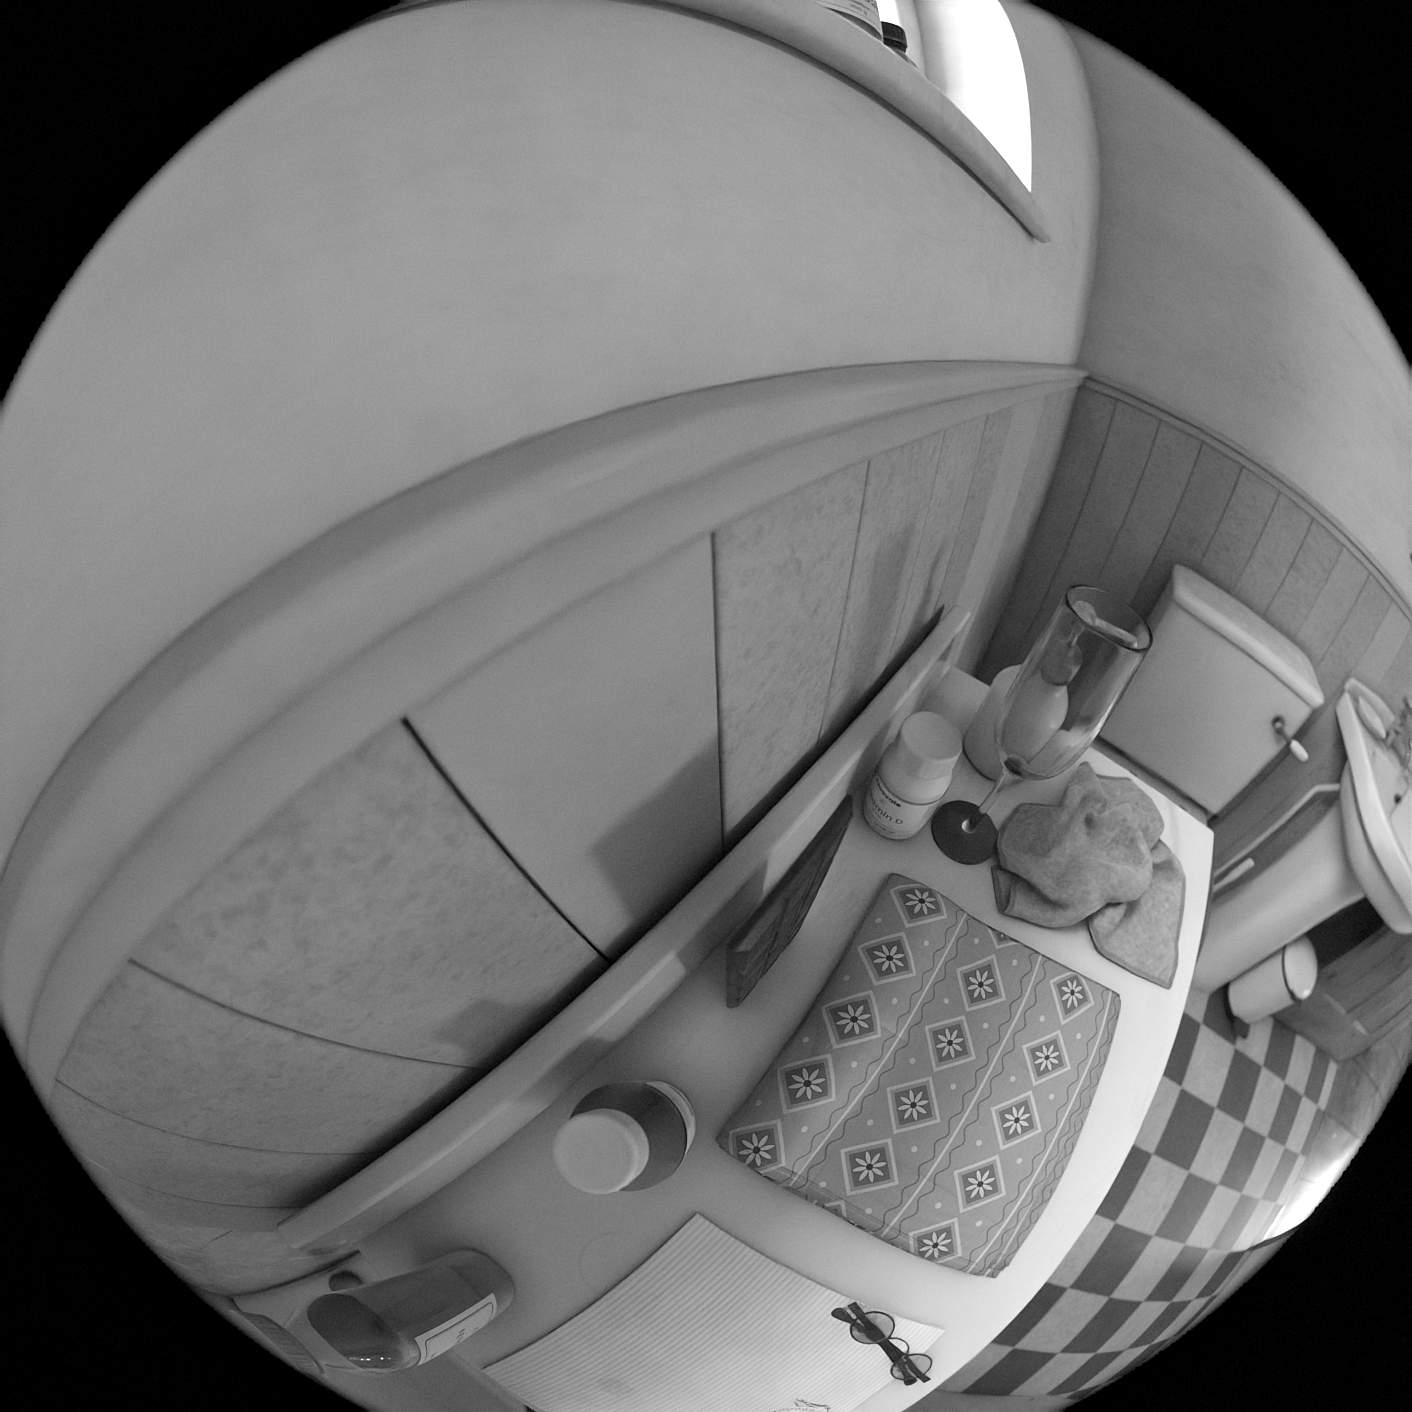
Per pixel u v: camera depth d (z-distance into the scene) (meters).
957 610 0.412
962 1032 0.239
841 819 0.170
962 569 0.420
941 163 0.110
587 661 0.122
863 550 0.217
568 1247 0.160
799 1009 0.267
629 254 0.076
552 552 0.089
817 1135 0.199
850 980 0.260
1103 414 0.632
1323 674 0.464
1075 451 0.722
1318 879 0.443
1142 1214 0.391
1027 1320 0.284
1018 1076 0.212
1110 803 0.342
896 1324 0.110
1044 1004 0.240
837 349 0.145
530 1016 0.204
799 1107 0.204
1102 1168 0.155
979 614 0.686
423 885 0.112
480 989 0.158
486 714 0.104
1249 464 0.441
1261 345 0.283
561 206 0.059
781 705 0.236
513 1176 0.190
